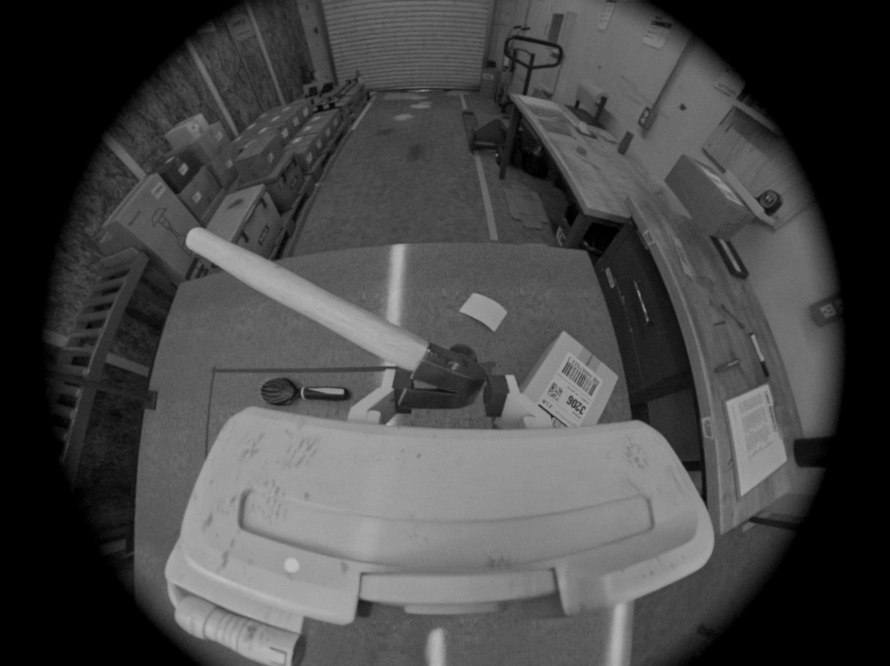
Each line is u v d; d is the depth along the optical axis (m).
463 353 0.196
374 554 0.057
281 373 0.536
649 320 0.582
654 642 0.699
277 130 1.510
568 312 0.611
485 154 2.130
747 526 0.915
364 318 0.153
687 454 0.791
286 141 1.696
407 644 0.322
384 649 0.314
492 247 0.673
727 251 0.536
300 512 0.064
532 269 0.653
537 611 0.057
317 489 0.070
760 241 0.445
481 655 0.312
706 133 0.522
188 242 0.150
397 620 0.347
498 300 0.614
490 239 1.680
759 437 0.317
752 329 0.430
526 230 1.732
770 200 0.348
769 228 0.404
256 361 0.543
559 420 0.418
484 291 0.622
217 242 0.152
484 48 2.362
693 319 0.423
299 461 0.078
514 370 0.555
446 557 0.058
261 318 0.584
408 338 0.153
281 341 0.563
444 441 0.092
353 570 0.050
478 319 0.583
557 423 0.416
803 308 0.336
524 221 1.751
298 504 0.066
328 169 2.018
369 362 0.553
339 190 1.876
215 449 0.072
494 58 2.440
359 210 1.770
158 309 1.207
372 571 0.051
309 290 0.153
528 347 0.575
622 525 0.062
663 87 0.601
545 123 1.026
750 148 0.379
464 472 0.082
